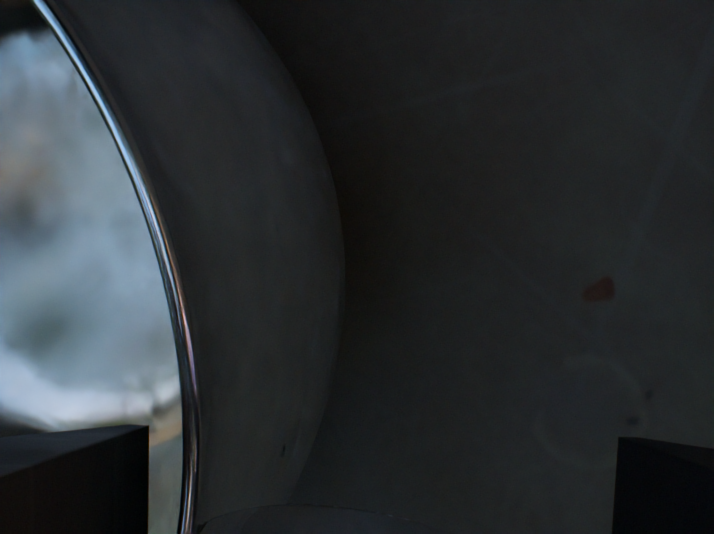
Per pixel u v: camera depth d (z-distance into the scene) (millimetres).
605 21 164
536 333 172
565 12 165
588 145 166
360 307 177
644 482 120
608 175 166
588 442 172
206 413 113
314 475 182
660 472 116
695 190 164
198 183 119
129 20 121
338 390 180
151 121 115
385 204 174
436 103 171
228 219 122
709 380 167
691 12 161
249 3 175
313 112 175
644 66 163
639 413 170
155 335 181
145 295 181
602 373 170
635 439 126
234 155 126
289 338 131
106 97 106
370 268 176
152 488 177
